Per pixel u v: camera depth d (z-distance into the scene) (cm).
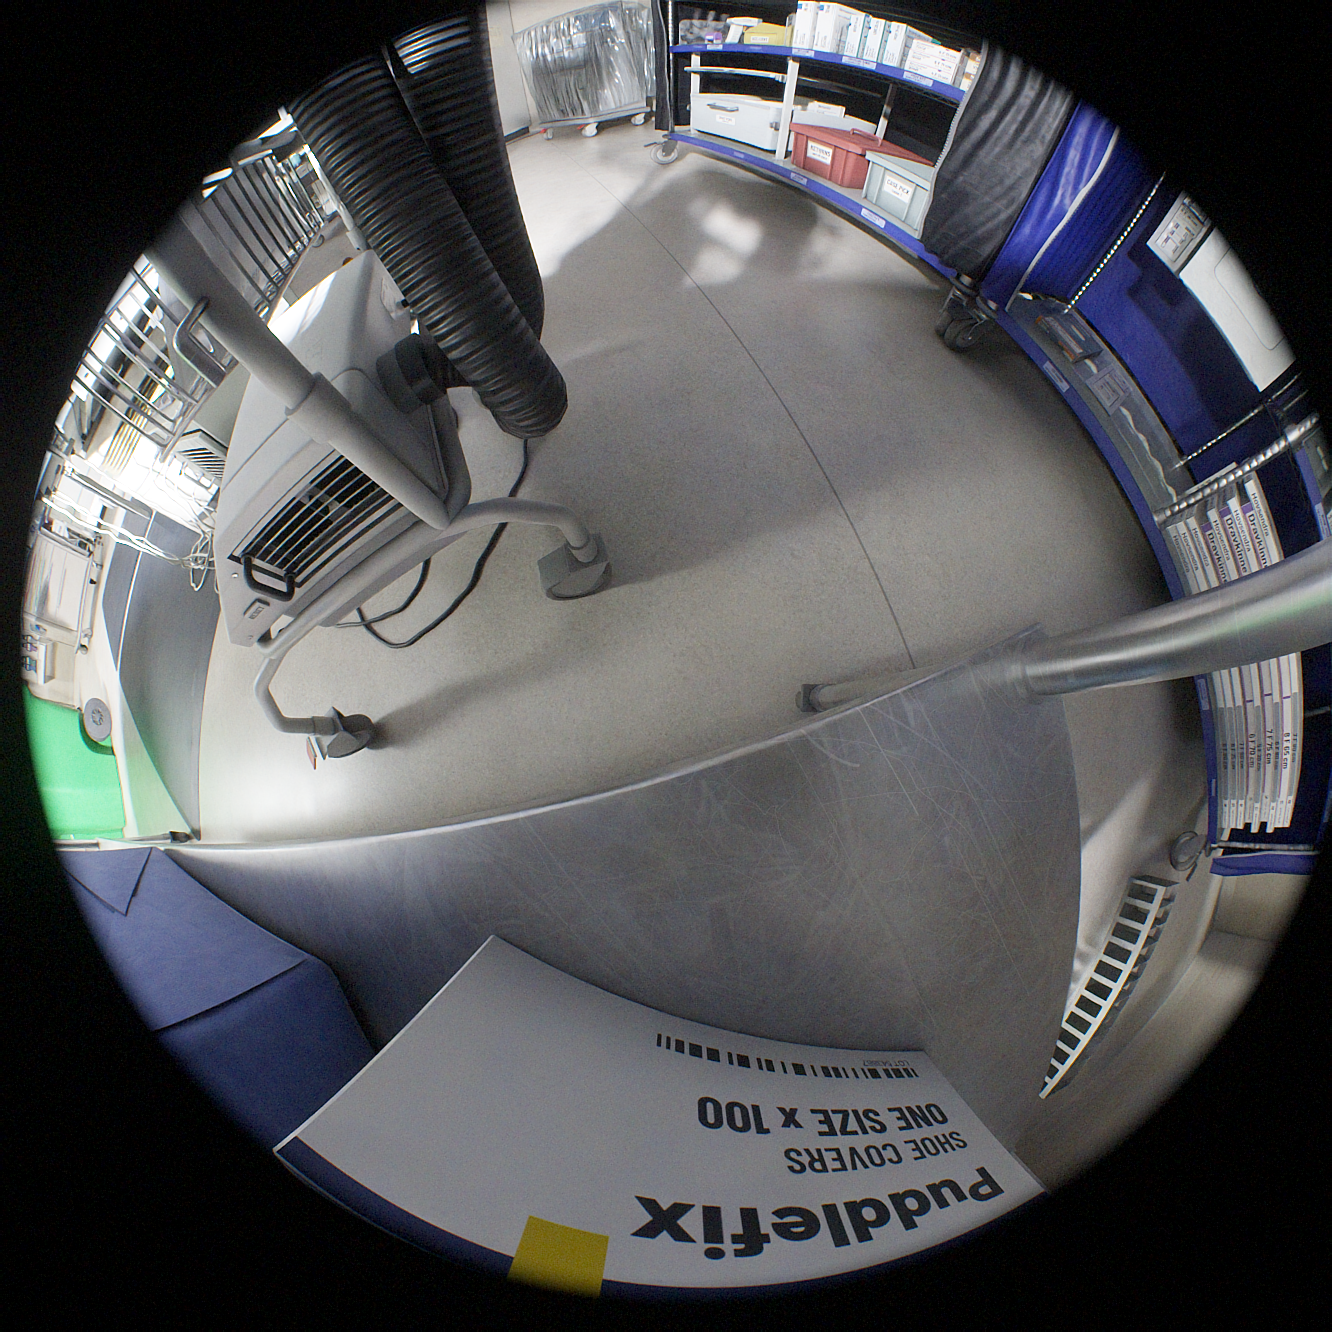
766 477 62.4
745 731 55.4
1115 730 54.9
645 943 12.5
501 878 12.9
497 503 31.1
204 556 59.5
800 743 13.9
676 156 90.1
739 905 12.8
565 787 53.8
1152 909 34.7
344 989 10.9
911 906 12.7
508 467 62.6
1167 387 42.6
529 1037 7.8
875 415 65.5
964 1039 10.8
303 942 11.3
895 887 12.9
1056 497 64.1
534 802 15.1
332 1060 6.5
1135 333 42.7
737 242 77.2
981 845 13.1
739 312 70.3
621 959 12.4
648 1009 11.7
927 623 58.4
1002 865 12.9
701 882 13.0
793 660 57.2
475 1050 6.3
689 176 90.1
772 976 12.2
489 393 20.8
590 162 97.5
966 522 61.8
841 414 65.2
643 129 116.4
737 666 57.0
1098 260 36.3
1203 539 33.7
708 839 13.3
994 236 38.0
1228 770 31.0
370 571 28.8
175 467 39.6
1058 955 11.5
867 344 69.5
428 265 12.1
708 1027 11.5
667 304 70.6
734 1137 5.6
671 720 55.6
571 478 62.1
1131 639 8.1
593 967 12.2
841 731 14.0
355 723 47.8
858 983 12.1
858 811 13.5
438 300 14.1
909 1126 5.5
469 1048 6.2
